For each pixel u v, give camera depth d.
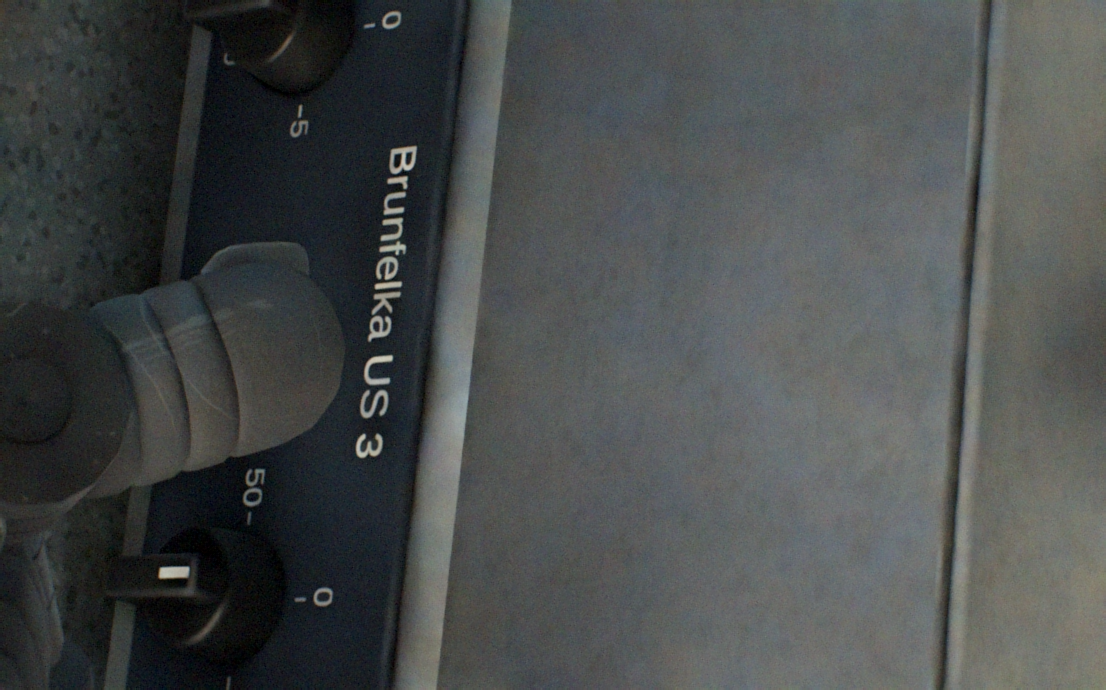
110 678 0.672
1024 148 0.577
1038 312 0.578
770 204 0.594
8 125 0.683
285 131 0.676
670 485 0.592
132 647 0.664
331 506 0.640
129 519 0.681
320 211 0.663
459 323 0.636
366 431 0.639
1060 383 0.583
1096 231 0.598
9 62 0.685
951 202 0.569
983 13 0.577
